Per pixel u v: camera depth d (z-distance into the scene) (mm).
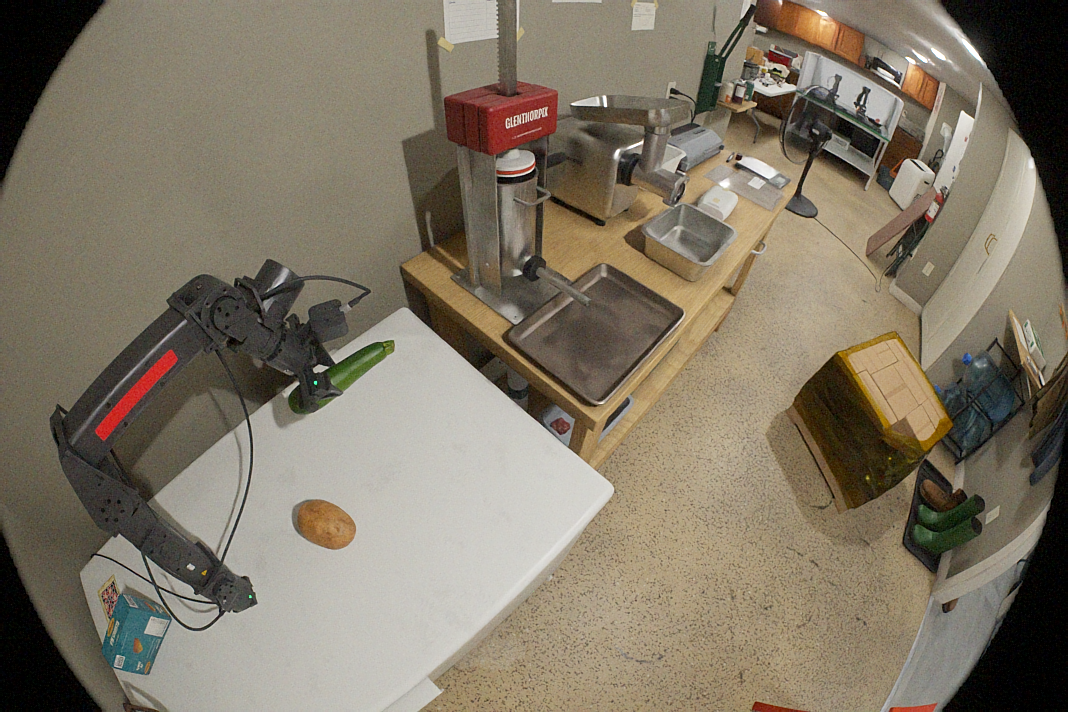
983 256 1239
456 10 607
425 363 799
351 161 688
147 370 275
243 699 377
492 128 540
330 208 718
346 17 480
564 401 731
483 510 619
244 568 525
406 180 816
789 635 1076
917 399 1191
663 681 1038
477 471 661
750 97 1723
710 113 1762
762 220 1124
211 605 471
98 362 455
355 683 434
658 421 1688
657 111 707
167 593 462
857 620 1044
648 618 1190
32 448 333
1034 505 435
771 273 2348
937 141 2782
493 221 704
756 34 4531
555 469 664
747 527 1375
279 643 455
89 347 427
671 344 819
